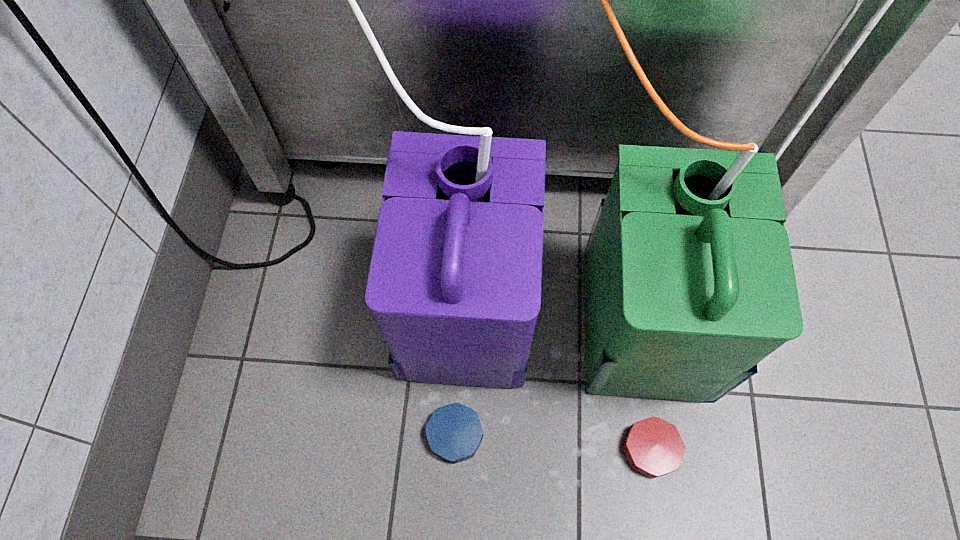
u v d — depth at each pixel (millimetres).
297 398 711
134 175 593
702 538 648
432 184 574
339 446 688
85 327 553
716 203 542
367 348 738
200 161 733
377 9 570
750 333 511
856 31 554
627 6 547
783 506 662
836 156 645
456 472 676
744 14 546
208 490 667
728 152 591
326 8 573
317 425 698
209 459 681
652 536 649
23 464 490
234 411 704
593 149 734
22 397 484
